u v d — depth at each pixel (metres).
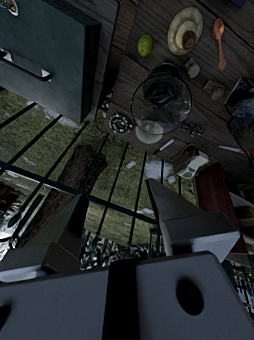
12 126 2.039
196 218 0.053
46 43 0.270
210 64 0.344
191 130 0.463
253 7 0.262
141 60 0.371
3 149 2.651
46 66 0.307
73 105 0.375
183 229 0.051
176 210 0.064
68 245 0.073
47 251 0.058
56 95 0.362
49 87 0.348
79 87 0.329
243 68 0.336
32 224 1.351
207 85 0.367
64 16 0.232
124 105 0.491
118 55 0.630
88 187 1.795
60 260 0.063
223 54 0.324
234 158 0.570
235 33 0.301
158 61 0.364
